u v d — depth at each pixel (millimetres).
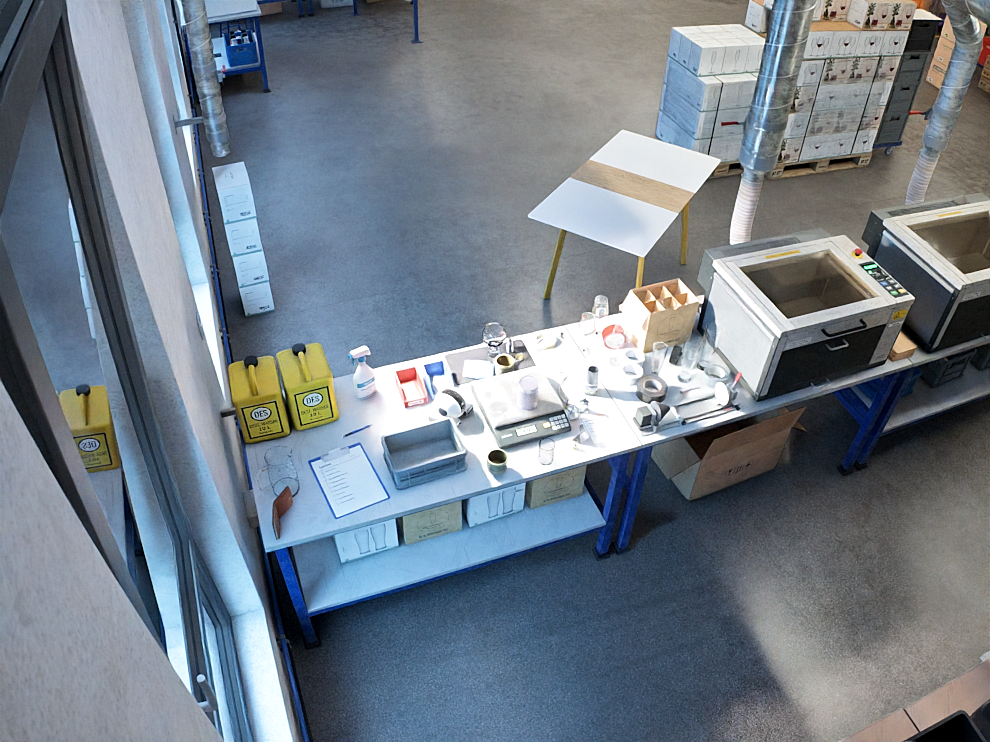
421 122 7083
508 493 3469
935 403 4226
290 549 3436
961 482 4196
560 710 3231
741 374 3297
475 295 5241
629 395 3412
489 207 6043
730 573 3748
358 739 3101
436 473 3018
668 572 3746
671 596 3650
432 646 3427
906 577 3737
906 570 3768
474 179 6348
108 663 842
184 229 4199
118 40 2200
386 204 6031
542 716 3209
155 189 2576
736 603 3627
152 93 3625
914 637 3491
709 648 3455
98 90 1679
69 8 1434
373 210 5964
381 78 7812
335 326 4966
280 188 6176
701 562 3791
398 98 7459
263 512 2894
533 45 8622
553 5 9735
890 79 6275
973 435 4466
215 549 2659
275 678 2791
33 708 589
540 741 3129
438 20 9160
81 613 797
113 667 856
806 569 3770
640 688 3311
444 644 3437
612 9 9728
